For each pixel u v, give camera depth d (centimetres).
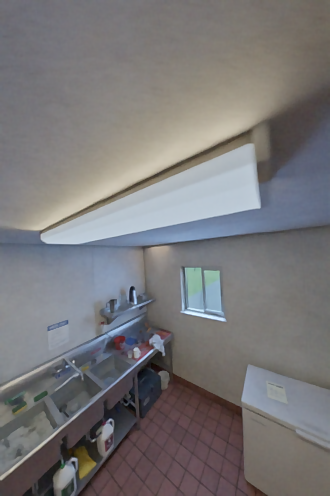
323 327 146.6
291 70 15.5
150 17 11.4
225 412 198.5
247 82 16.6
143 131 22.8
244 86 17.0
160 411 205.2
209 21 11.8
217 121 21.6
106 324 219.7
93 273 207.5
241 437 169.0
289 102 19.1
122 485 135.7
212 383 217.0
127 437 175.7
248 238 185.7
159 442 169.2
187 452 158.6
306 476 106.5
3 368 131.0
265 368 177.1
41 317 156.8
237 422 185.3
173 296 255.4
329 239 143.1
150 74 15.4
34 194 41.7
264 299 176.8
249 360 187.4
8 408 128.2
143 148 26.5
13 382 132.9
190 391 233.8
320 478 101.8
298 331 158.4
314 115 21.1
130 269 264.3
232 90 17.4
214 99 18.4
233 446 161.3
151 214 41.7
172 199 34.3
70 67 14.3
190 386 238.3
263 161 22.4
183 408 207.6
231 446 161.3
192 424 186.4
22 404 131.1
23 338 143.8
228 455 153.8
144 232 121.3
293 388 141.6
